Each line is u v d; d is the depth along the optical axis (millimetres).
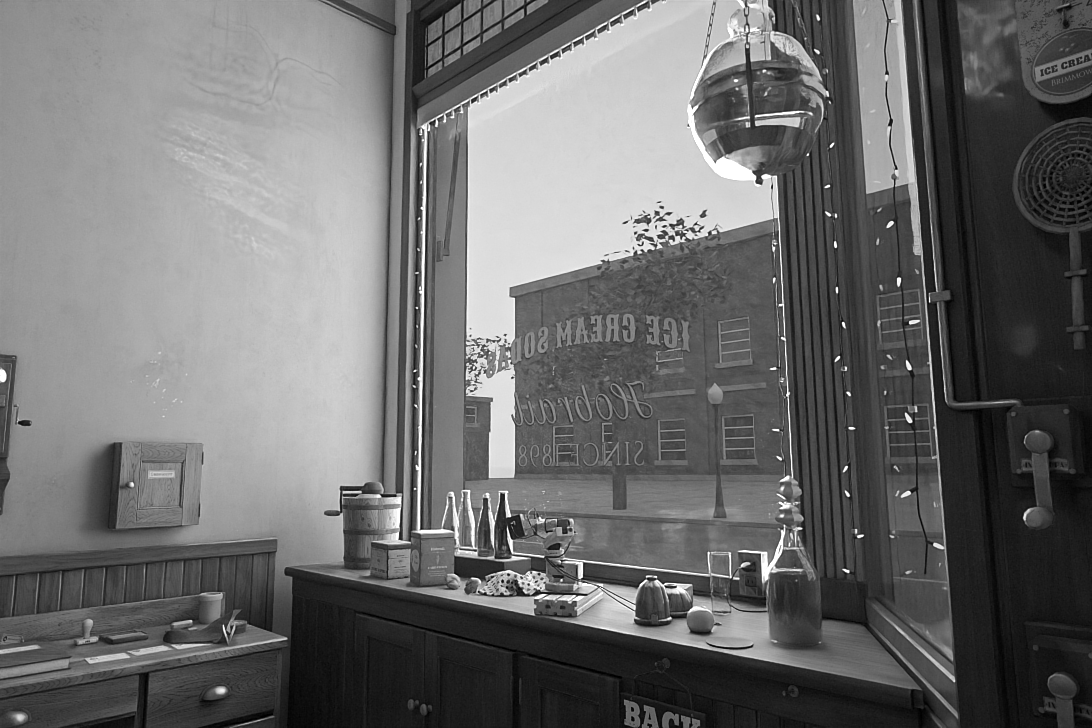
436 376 3561
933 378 1053
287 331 3160
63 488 2532
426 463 3346
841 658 1493
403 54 3640
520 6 3144
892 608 1690
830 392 1939
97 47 2752
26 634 2385
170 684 2204
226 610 2861
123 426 2681
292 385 3150
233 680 2331
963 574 1002
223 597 2824
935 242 1056
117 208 2743
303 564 3101
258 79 3187
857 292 1967
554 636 1926
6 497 2418
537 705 1924
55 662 2070
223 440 2924
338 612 2694
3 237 2487
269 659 2417
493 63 3176
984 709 970
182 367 2845
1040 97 985
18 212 2524
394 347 3449
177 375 2829
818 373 1966
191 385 2861
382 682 2435
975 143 1071
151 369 2767
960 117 1084
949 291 1035
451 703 2178
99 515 2598
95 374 2635
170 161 2894
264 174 3161
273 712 2429
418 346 3376
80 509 2560
